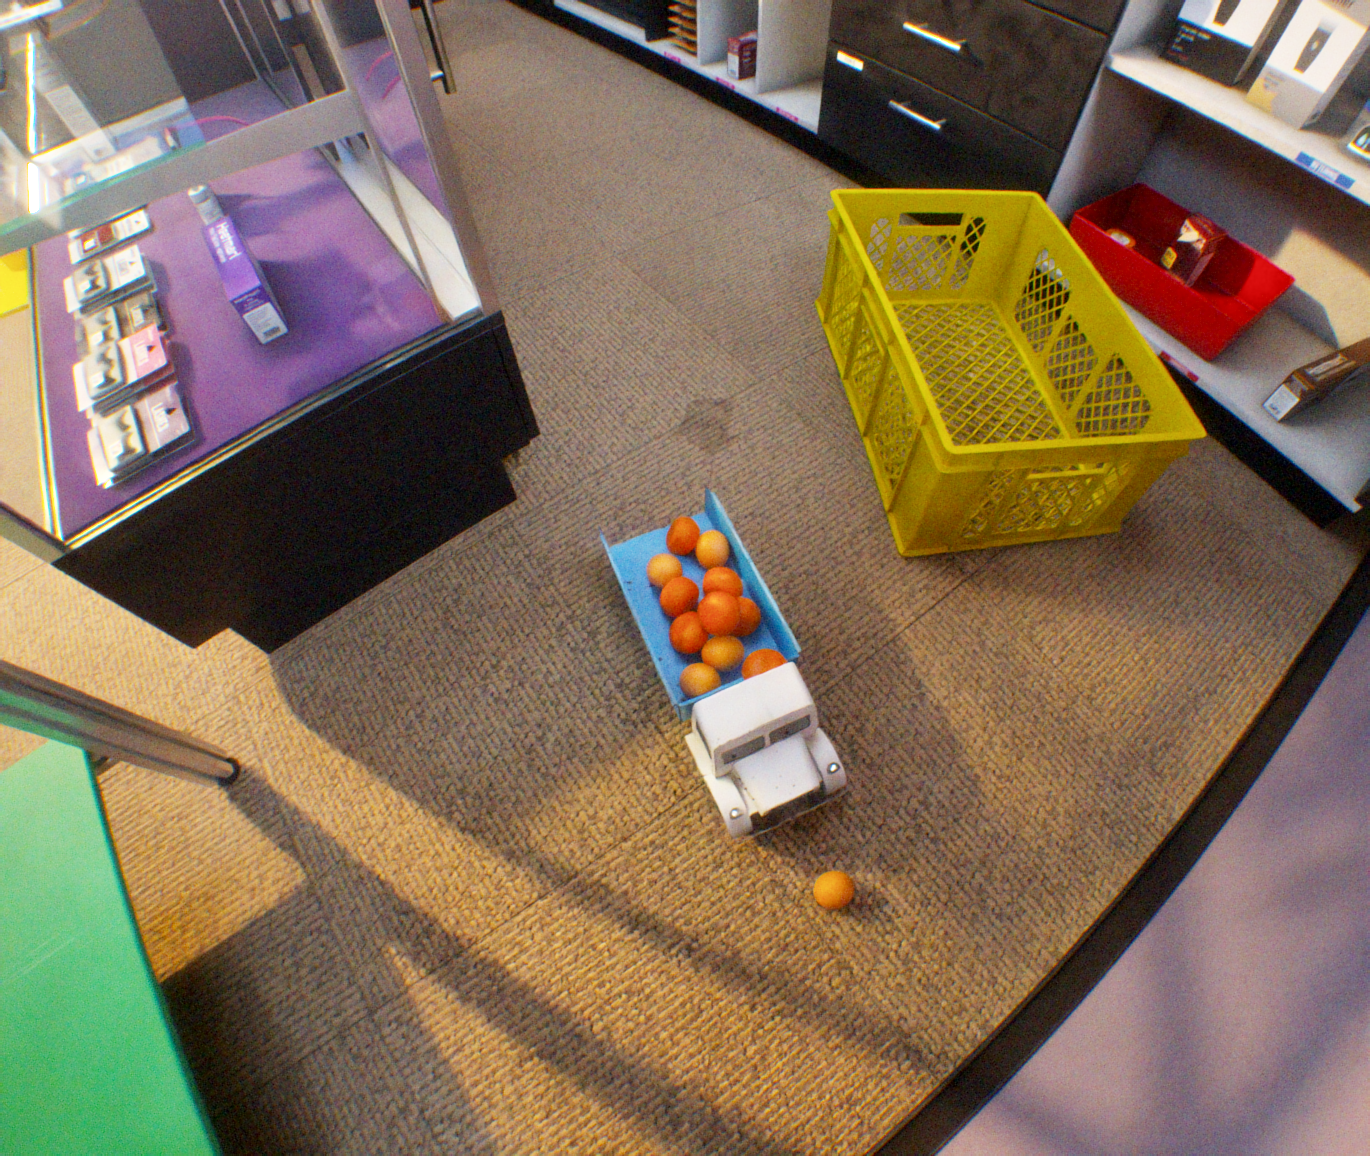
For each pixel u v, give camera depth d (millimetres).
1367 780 512
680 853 771
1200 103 786
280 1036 646
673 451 1062
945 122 1123
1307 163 723
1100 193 1183
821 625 919
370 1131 604
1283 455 1009
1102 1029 525
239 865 739
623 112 1686
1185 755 823
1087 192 1146
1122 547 987
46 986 469
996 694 870
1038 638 910
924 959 708
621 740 838
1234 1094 347
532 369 1157
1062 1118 454
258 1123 600
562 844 772
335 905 723
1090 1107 441
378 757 817
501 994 684
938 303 1254
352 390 682
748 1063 655
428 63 1930
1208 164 1101
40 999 464
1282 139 731
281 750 815
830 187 1480
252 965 682
